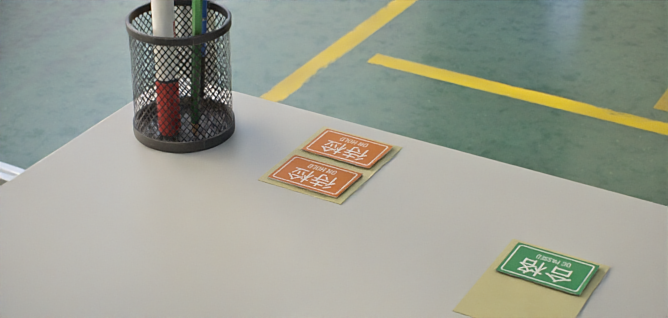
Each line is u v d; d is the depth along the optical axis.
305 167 1.041
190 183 1.023
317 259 0.933
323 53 3.142
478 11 3.365
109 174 1.035
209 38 1.026
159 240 0.954
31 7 3.381
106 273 0.917
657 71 3.067
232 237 0.958
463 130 2.814
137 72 1.048
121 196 1.006
